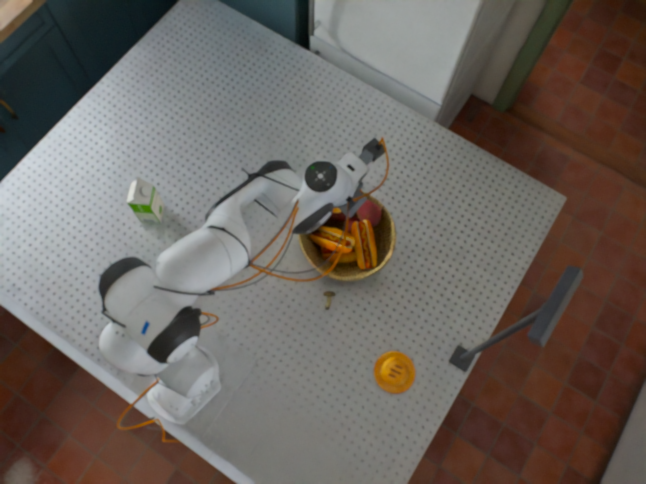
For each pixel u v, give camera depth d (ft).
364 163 4.178
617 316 8.195
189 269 3.120
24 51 6.714
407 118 6.378
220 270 3.256
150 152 6.147
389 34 6.260
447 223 5.931
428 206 5.995
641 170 9.056
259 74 6.544
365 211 5.511
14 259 5.676
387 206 5.984
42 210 5.874
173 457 7.374
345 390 5.299
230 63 6.590
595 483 7.379
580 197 8.870
